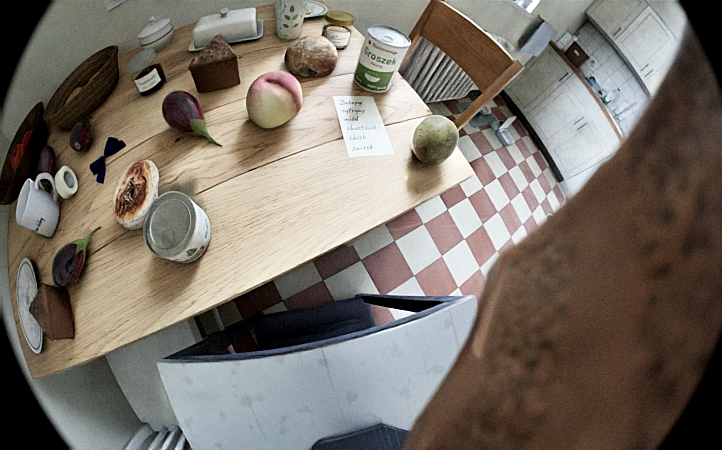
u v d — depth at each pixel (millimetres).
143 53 203
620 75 946
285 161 294
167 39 285
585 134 1345
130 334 155
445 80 1102
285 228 265
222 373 188
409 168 344
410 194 329
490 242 1282
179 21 329
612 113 1237
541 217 1534
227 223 246
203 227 214
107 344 131
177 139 258
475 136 1588
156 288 192
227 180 265
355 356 239
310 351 228
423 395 237
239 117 297
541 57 1373
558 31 1107
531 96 1683
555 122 1582
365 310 823
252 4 425
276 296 885
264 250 250
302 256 260
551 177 1804
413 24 786
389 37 299
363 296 829
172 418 273
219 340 337
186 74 297
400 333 262
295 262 255
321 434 189
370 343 249
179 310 194
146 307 178
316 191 292
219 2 358
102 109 219
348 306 813
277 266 248
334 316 786
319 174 301
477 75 546
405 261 1094
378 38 289
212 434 147
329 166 309
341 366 230
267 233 257
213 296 214
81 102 158
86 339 112
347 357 236
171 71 290
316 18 448
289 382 208
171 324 185
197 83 270
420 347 261
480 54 501
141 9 207
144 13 225
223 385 182
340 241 278
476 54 512
